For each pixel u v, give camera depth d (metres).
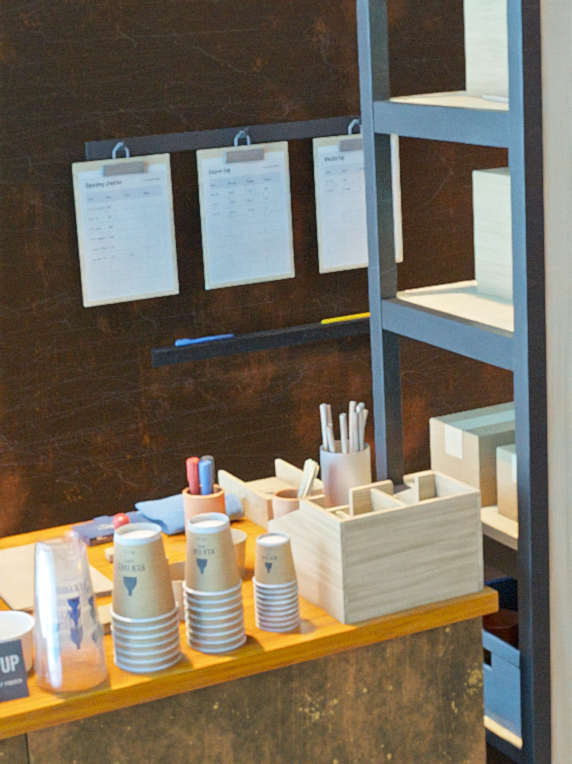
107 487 3.753
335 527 2.180
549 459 2.314
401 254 3.952
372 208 2.590
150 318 3.719
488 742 2.528
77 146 3.560
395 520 2.208
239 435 3.884
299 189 3.829
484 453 2.540
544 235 2.232
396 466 2.693
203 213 3.692
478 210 2.584
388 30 3.854
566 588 2.375
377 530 2.198
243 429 3.886
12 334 3.576
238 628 2.146
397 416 2.675
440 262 4.048
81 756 2.062
